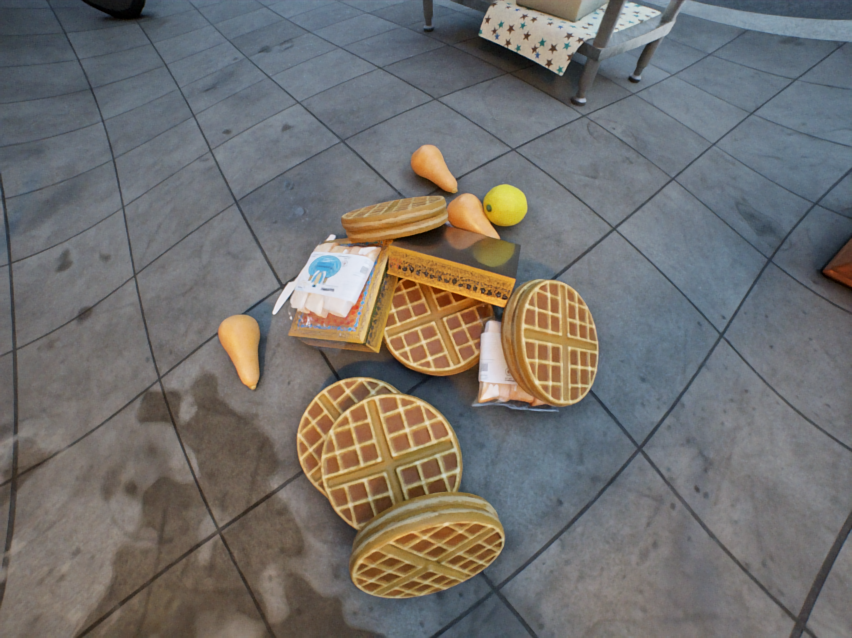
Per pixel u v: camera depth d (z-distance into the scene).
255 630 0.307
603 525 0.350
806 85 0.756
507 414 0.414
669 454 0.379
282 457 0.397
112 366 0.453
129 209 0.613
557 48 0.601
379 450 0.332
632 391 0.418
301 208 0.570
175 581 0.327
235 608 0.316
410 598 0.325
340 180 0.596
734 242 0.523
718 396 0.406
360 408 0.351
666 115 0.699
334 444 0.335
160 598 0.320
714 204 0.564
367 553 0.234
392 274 0.414
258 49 0.937
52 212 0.625
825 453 0.365
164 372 0.447
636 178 0.589
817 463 0.360
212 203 0.595
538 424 0.407
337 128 0.672
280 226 0.555
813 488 0.348
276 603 0.320
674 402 0.408
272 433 0.410
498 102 0.699
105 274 0.537
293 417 0.419
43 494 0.372
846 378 0.407
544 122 0.664
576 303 0.400
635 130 0.663
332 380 0.439
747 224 0.542
